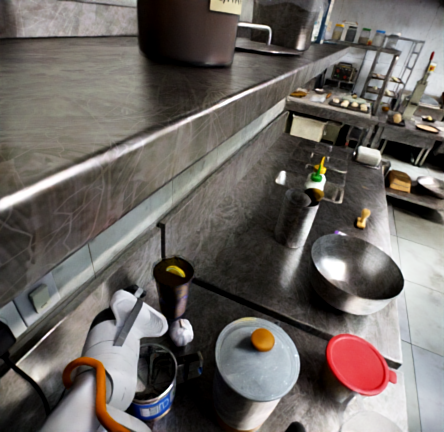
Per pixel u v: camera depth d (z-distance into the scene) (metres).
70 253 0.093
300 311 0.750
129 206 0.116
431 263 2.344
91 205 0.095
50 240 0.083
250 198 1.188
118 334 0.366
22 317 0.385
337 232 1.062
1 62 0.190
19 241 0.074
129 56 0.271
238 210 1.105
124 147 0.102
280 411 0.549
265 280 0.826
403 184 2.939
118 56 0.264
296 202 0.795
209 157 0.947
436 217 2.993
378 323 0.747
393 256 2.359
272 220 1.078
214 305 0.734
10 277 0.075
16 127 0.103
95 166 0.091
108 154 0.096
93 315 0.571
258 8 0.590
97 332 0.369
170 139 0.128
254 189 1.254
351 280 0.855
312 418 0.545
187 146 0.145
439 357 1.636
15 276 0.076
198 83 0.201
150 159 0.118
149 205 0.693
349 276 0.863
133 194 0.115
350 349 0.580
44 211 0.078
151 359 0.561
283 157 1.592
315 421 0.542
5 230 0.069
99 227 0.102
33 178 0.076
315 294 0.805
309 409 0.558
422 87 2.609
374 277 0.828
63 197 0.083
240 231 1.000
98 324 0.391
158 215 0.752
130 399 0.313
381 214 1.213
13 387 0.430
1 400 0.415
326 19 1.104
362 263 0.859
